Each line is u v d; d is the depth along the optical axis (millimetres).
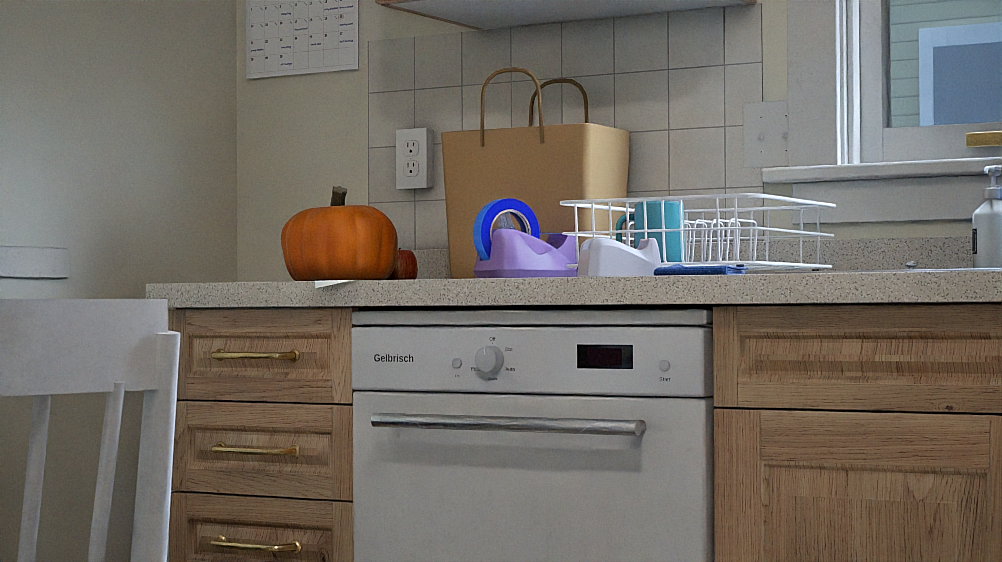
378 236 3162
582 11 3205
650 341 2542
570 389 2606
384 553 2771
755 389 2481
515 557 2653
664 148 3209
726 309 2504
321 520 2849
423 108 3469
